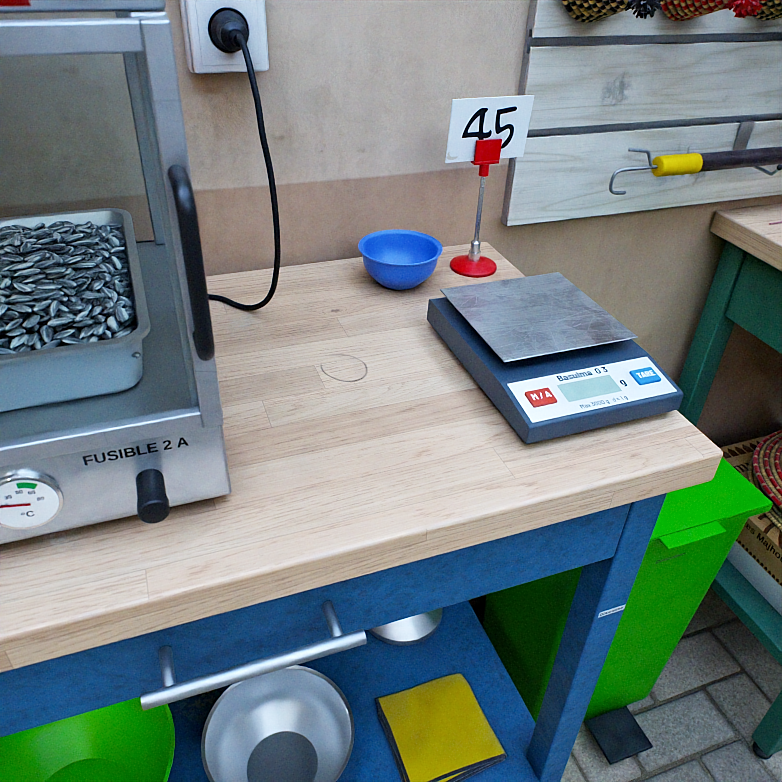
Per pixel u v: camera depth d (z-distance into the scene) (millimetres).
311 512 529
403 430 613
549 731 904
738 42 913
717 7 799
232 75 739
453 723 1019
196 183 789
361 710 1038
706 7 803
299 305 788
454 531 533
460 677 1079
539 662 1166
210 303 784
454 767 964
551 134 904
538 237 1001
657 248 1095
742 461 1360
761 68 948
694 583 1093
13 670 486
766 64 947
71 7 322
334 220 874
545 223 991
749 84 956
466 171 901
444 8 777
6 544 492
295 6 723
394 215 900
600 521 644
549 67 839
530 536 617
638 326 1181
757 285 1071
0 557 482
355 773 963
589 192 964
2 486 447
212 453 497
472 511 536
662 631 1161
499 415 636
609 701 1266
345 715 953
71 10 324
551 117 878
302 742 994
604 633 775
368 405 641
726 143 1000
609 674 1190
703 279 1172
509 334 657
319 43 752
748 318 1098
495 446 600
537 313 692
